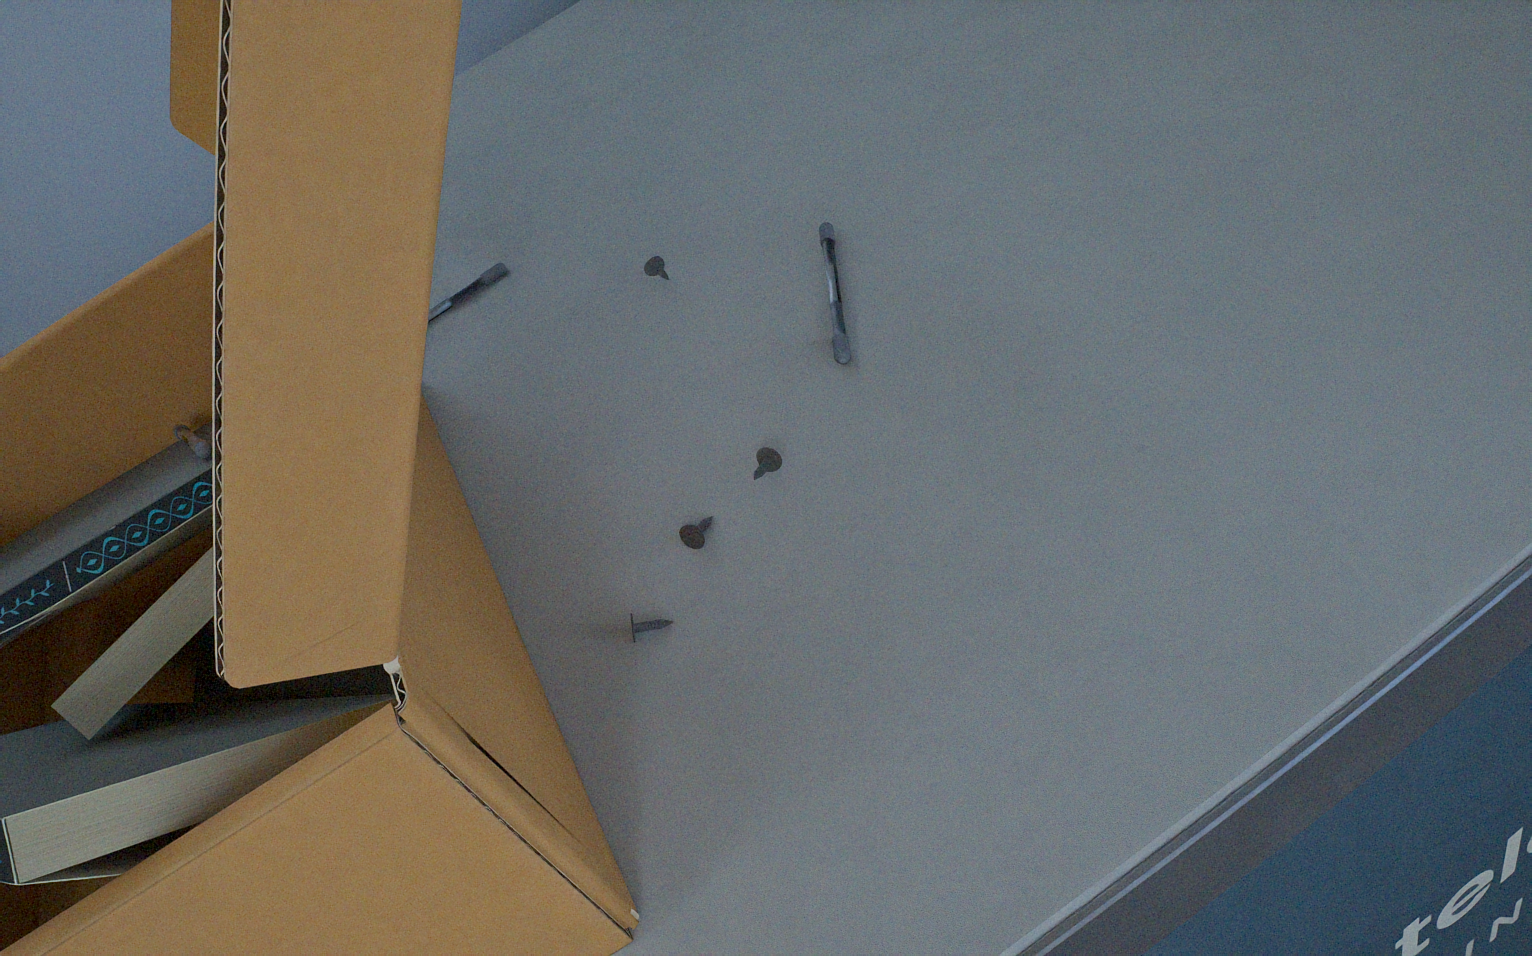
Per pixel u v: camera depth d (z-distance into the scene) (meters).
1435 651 0.302
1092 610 0.348
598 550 0.441
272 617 0.223
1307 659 0.312
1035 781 0.319
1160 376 0.398
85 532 0.432
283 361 0.198
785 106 0.614
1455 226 0.394
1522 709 0.450
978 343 0.442
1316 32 0.495
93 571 0.417
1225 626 0.328
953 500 0.395
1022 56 0.565
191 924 0.259
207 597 0.345
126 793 0.259
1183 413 0.384
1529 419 0.334
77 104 0.982
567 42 0.780
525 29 1.124
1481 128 0.421
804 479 0.427
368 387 0.218
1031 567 0.366
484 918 0.298
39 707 0.495
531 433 0.505
